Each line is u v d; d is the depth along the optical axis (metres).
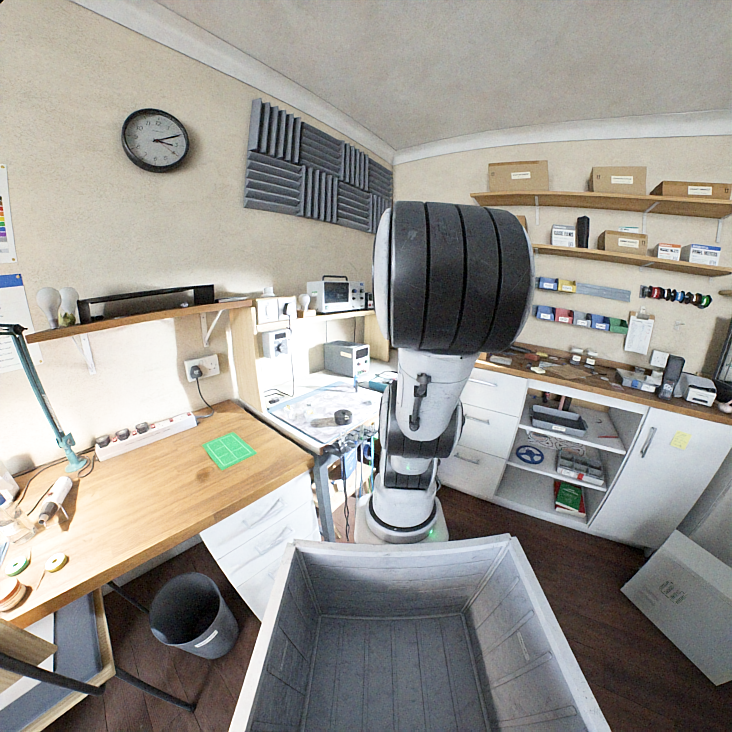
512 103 0.833
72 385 0.540
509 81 0.694
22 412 0.411
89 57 0.291
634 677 0.350
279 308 0.958
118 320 0.465
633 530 0.774
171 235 0.729
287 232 1.160
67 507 0.361
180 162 0.632
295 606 0.432
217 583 0.810
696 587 0.384
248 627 0.654
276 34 0.515
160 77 0.458
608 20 0.314
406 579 0.532
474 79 0.730
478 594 0.559
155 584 0.713
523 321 0.141
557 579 0.793
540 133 0.987
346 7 0.435
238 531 0.550
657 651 0.386
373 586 0.547
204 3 0.348
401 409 0.292
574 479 1.003
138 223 0.615
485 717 0.312
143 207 0.609
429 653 0.499
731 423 0.475
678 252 0.679
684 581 0.424
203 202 0.785
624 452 0.816
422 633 0.565
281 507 0.625
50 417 0.427
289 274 1.241
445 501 1.425
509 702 0.276
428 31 0.517
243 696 0.187
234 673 0.482
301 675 0.383
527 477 1.413
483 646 0.444
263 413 0.990
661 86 0.436
